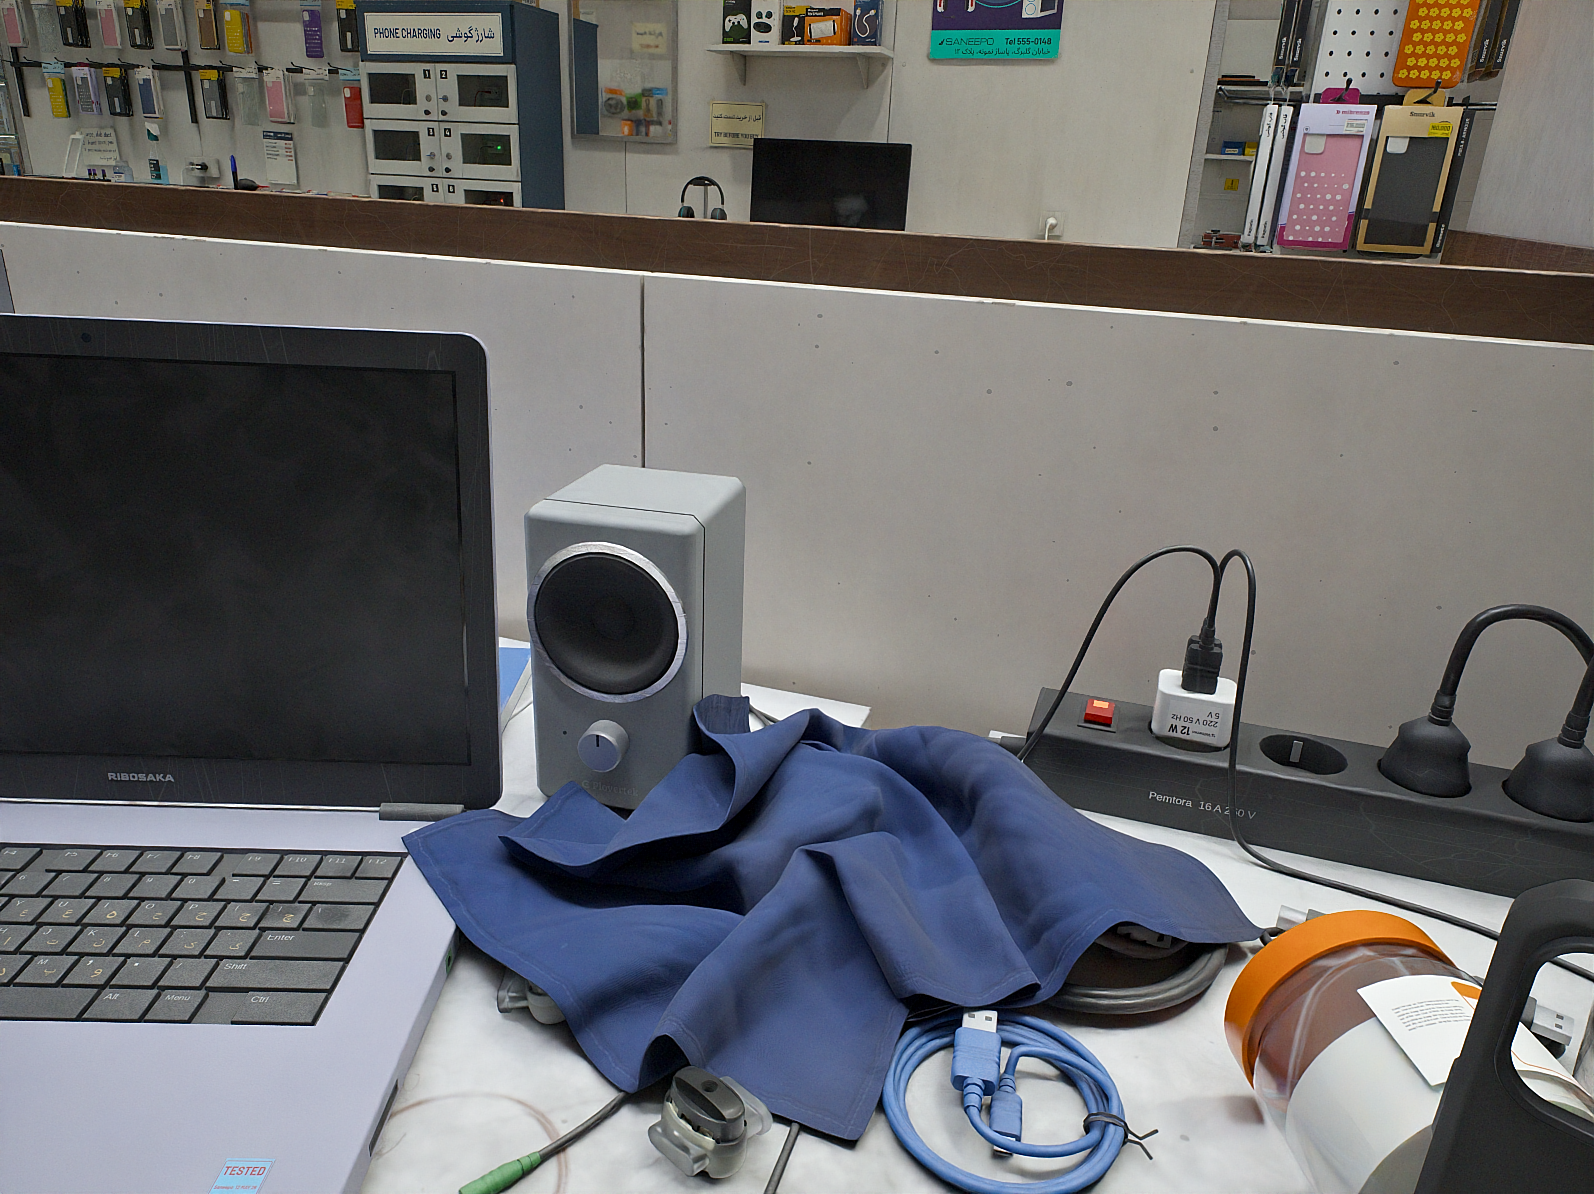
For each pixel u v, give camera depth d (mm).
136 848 462
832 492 627
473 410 446
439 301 669
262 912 426
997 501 598
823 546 640
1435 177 1453
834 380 605
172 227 736
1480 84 5501
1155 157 3534
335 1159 322
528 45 3845
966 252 578
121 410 442
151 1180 312
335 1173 317
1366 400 524
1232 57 5786
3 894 429
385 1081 350
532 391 668
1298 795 513
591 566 481
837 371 603
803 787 469
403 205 675
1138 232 3622
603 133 4079
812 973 409
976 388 582
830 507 631
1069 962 396
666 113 3980
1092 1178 338
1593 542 513
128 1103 337
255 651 470
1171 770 529
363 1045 363
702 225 619
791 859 433
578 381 656
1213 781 524
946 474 602
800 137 3869
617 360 643
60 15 4576
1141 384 554
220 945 406
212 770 484
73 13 4550
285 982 390
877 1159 349
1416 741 504
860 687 663
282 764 484
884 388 598
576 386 658
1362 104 1489
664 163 4057
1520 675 542
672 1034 351
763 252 613
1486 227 1264
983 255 576
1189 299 551
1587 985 444
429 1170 338
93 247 740
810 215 3718
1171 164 3526
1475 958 456
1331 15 1474
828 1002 404
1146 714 566
